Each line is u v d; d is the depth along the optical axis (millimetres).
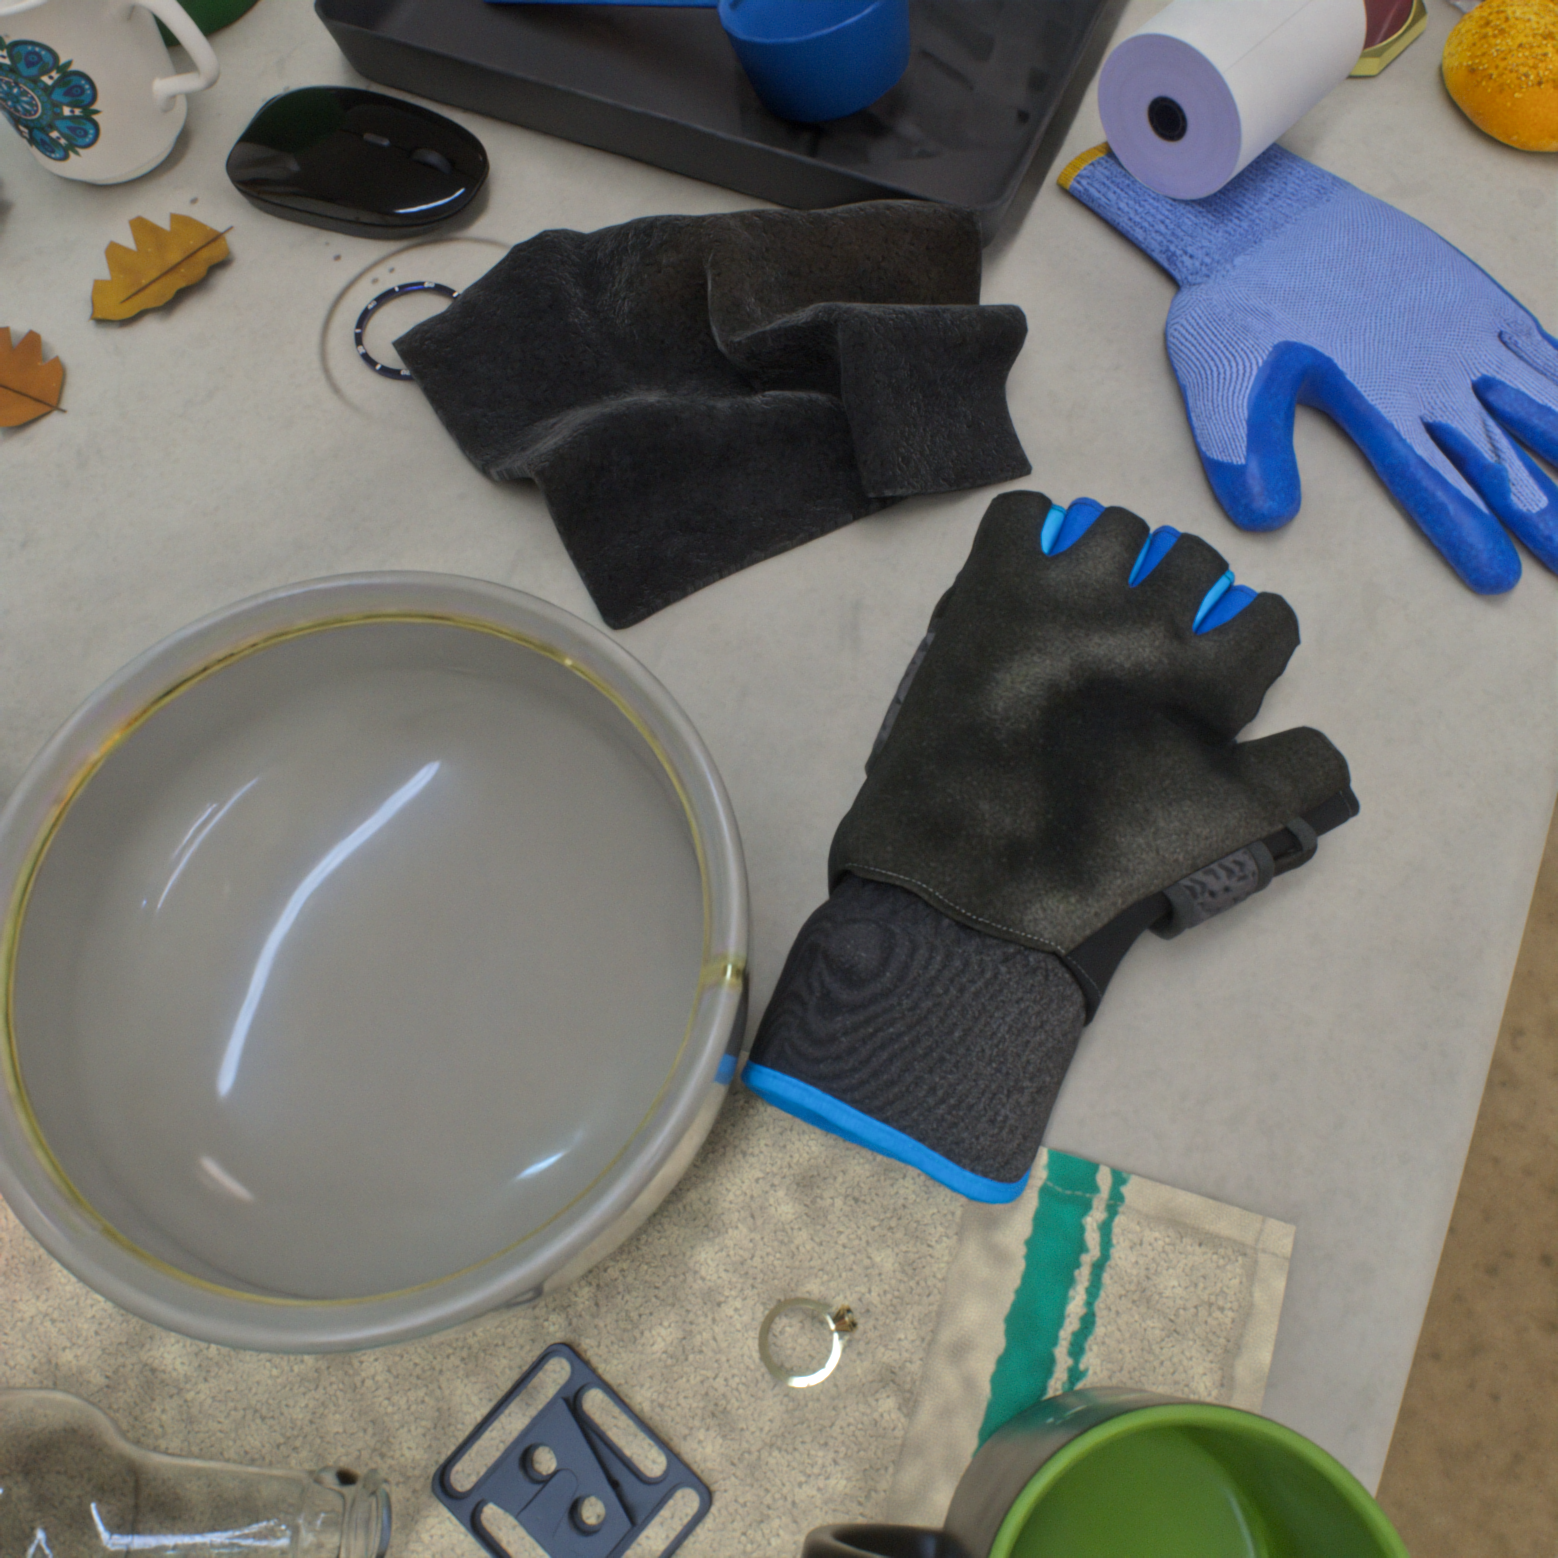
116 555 466
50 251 524
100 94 491
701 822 330
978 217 469
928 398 454
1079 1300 361
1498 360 469
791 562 459
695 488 464
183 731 366
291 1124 366
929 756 383
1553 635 443
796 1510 342
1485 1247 1056
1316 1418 352
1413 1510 984
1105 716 391
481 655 374
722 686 441
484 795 401
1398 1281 365
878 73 501
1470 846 414
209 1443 351
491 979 385
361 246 520
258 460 481
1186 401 471
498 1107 369
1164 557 420
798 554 461
